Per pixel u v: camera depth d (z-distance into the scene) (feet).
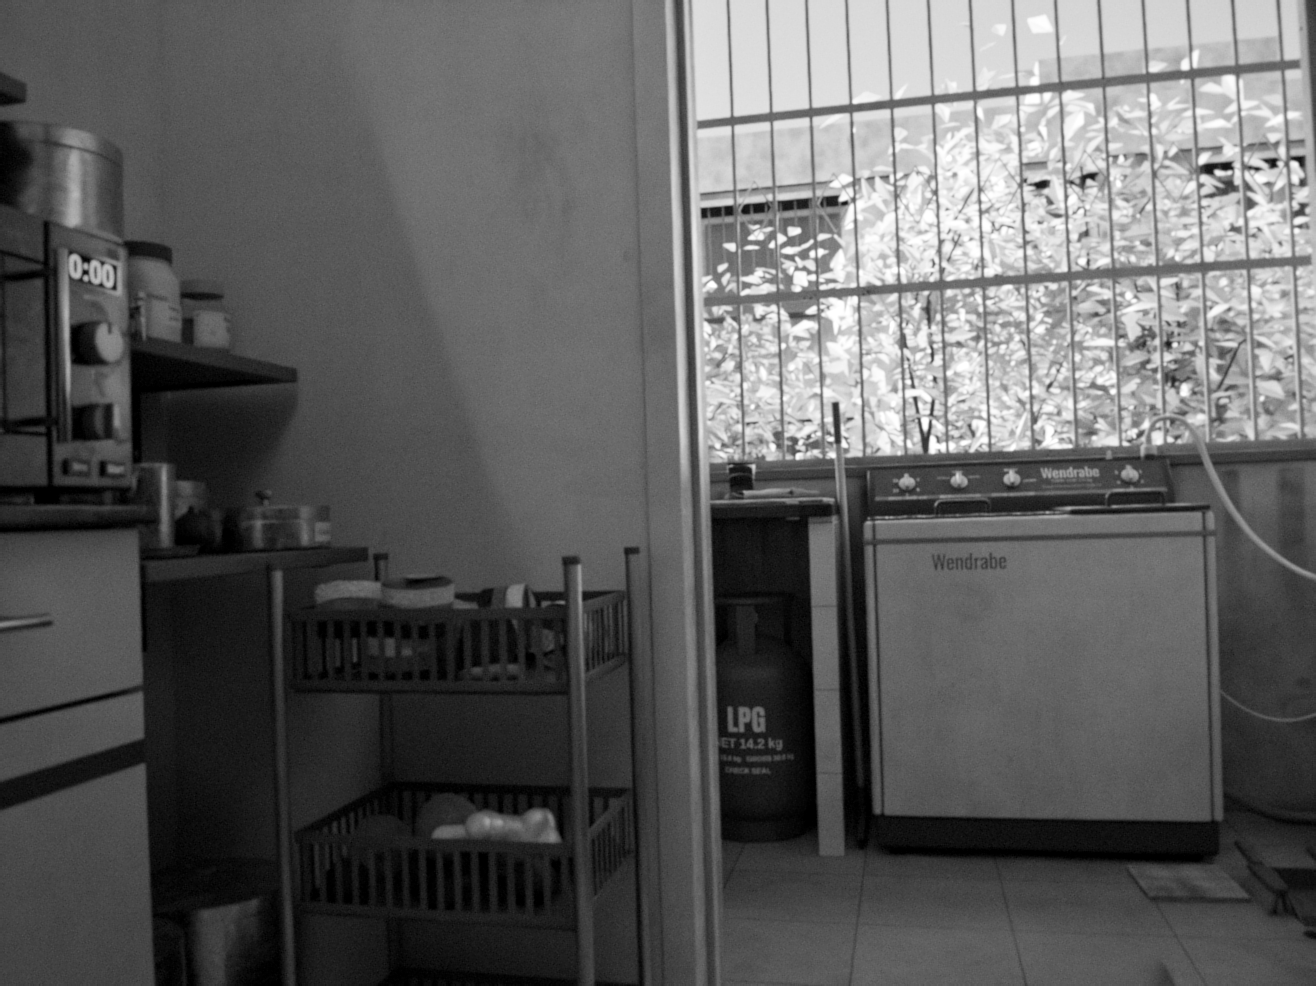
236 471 5.545
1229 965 6.238
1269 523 9.277
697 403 5.233
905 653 8.447
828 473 10.102
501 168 5.232
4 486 3.025
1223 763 9.344
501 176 5.232
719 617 9.626
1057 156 17.847
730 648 9.220
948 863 8.291
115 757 3.439
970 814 8.326
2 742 3.003
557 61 5.173
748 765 8.907
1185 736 7.983
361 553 5.208
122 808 3.461
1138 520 8.071
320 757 5.426
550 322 5.170
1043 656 8.216
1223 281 29.619
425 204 5.321
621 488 5.087
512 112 5.222
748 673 8.945
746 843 8.989
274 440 5.497
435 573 5.293
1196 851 7.981
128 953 3.453
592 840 4.721
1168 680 8.014
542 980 4.970
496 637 4.512
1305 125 4.710
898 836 8.472
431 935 5.285
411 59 5.346
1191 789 7.970
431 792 5.290
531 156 5.198
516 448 5.205
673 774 4.973
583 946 3.997
